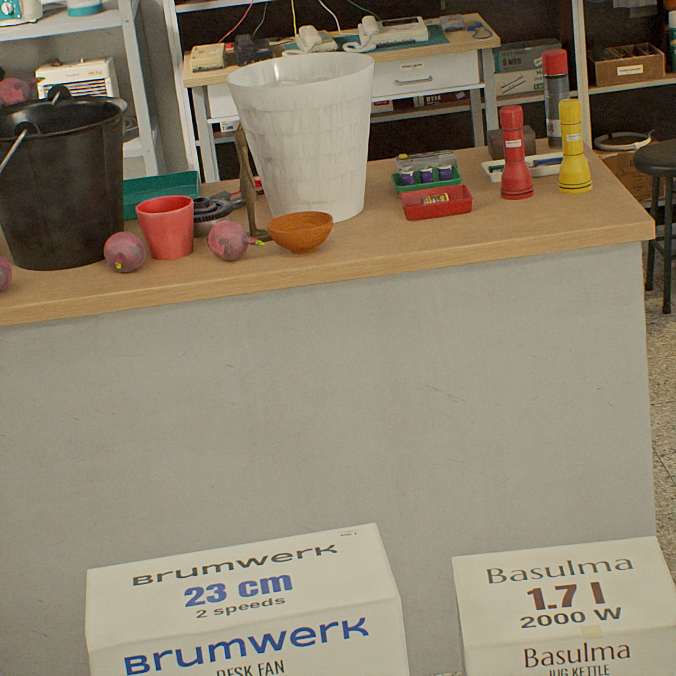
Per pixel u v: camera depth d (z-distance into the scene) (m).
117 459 3.034
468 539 3.144
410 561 3.152
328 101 2.996
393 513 3.114
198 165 5.176
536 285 2.974
